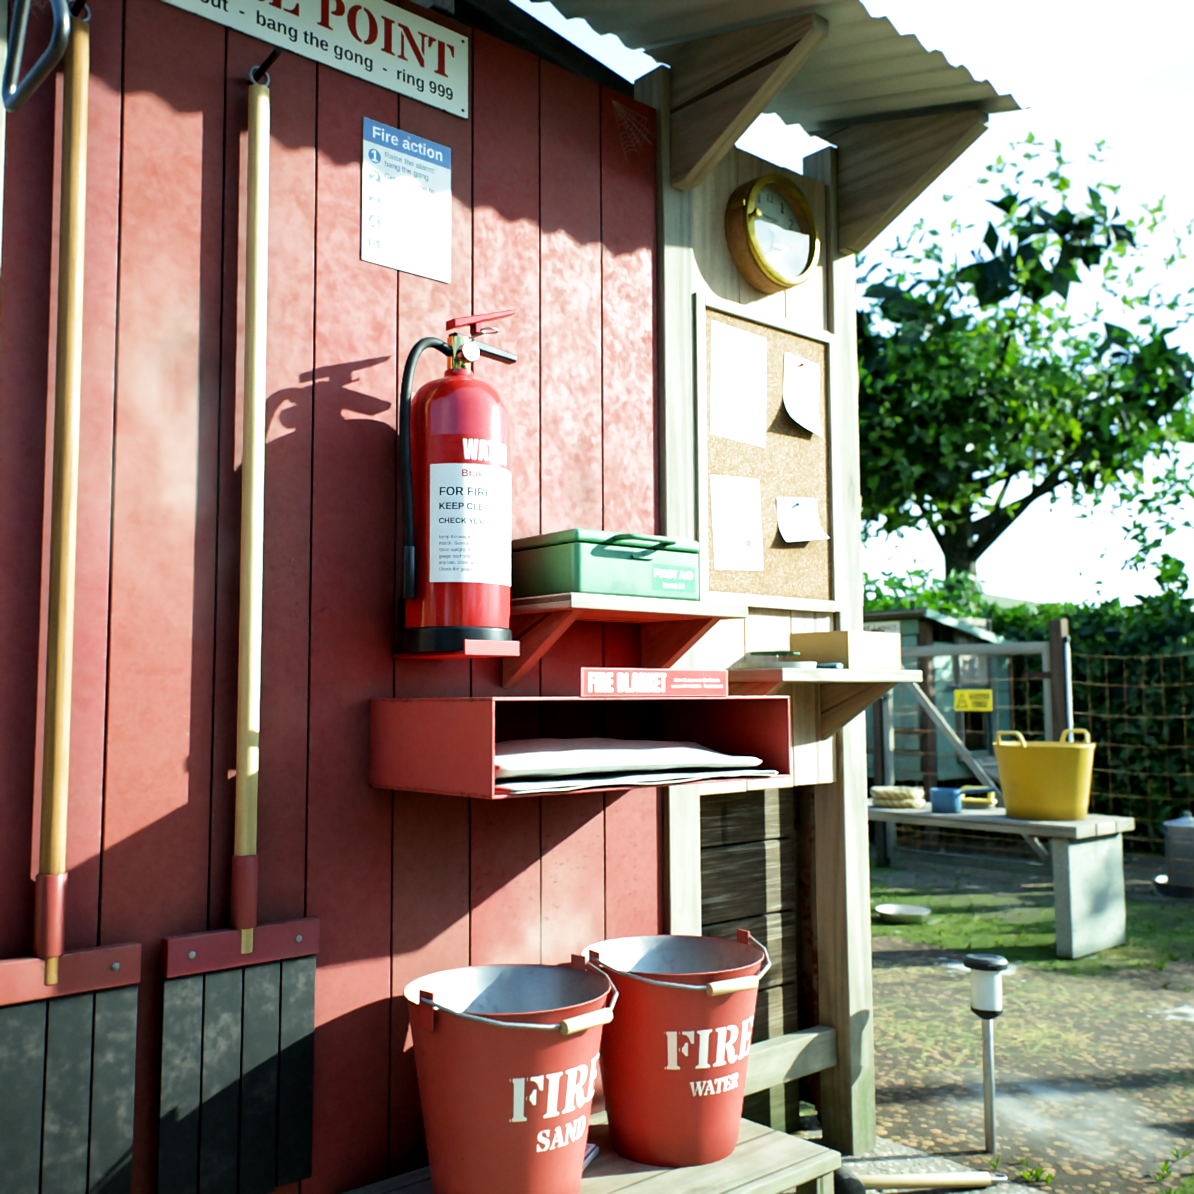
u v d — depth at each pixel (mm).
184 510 1513
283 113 1644
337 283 1682
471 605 1593
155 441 1495
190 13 1564
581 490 1958
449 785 1513
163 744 1477
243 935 1491
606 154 2045
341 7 1711
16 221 1405
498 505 1631
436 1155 1503
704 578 2110
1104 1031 3127
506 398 1867
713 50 2062
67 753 1369
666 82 2137
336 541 1654
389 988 1663
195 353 1537
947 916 4747
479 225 1855
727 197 2246
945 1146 2334
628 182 2076
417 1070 1534
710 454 2153
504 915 1800
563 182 1976
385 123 1753
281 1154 1515
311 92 1675
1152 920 4659
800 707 2290
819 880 2375
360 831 1649
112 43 1495
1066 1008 3355
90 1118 1370
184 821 1488
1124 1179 2178
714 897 2303
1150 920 4659
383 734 1639
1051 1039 3054
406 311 1755
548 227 1948
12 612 1374
